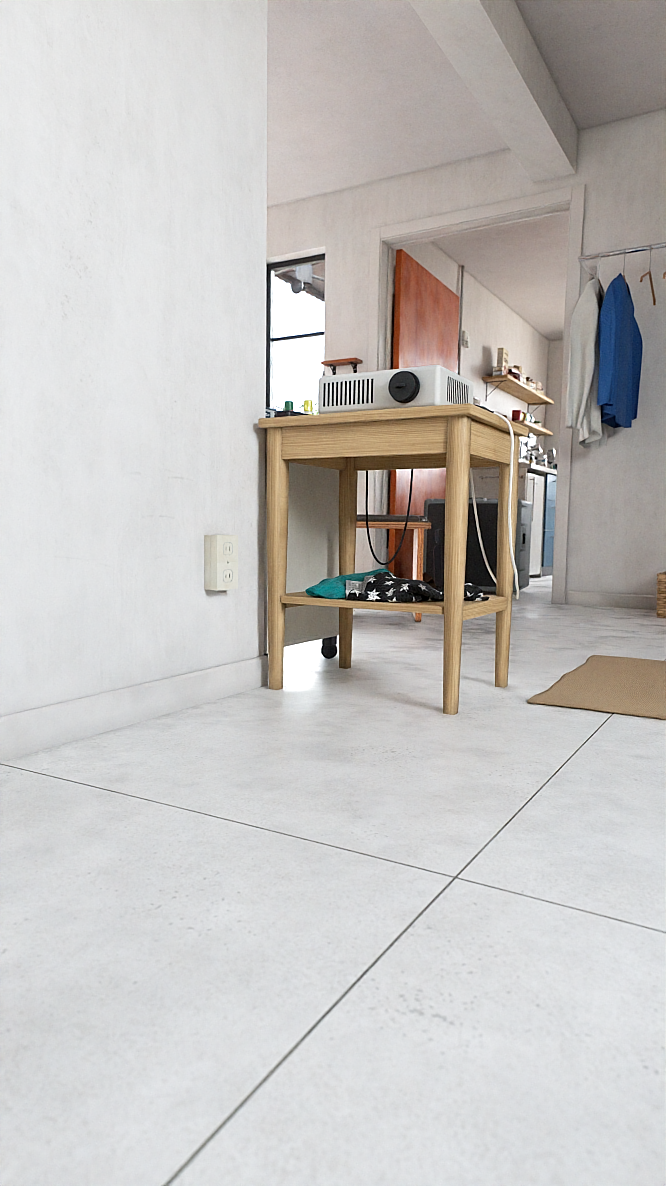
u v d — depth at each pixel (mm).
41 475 1271
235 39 1637
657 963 682
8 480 1219
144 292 1448
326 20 3115
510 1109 508
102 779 1145
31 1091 519
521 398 7318
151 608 1511
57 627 1317
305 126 3906
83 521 1352
